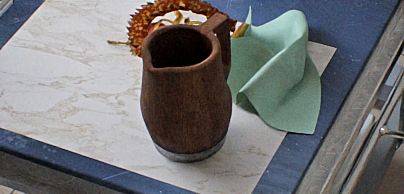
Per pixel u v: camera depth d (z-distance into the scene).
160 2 1.745
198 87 1.463
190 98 1.470
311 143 1.576
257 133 1.596
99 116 1.640
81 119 1.638
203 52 1.535
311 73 1.680
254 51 1.680
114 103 1.659
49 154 1.590
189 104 1.475
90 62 1.730
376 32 1.743
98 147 1.594
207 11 1.714
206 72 1.455
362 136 2.457
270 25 1.757
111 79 1.698
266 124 1.608
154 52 1.515
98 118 1.637
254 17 1.788
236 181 1.531
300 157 1.558
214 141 1.538
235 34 1.669
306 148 1.570
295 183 1.524
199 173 1.546
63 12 1.824
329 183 1.583
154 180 1.542
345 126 1.678
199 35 1.512
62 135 1.616
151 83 1.469
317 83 1.663
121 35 1.773
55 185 1.618
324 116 1.614
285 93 1.627
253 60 1.678
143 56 1.465
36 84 1.700
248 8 1.805
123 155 1.579
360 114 1.695
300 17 1.730
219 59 1.475
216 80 1.482
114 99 1.665
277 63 1.623
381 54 1.792
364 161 1.604
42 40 1.775
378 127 1.651
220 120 1.515
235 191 1.518
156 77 1.447
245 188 1.521
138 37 1.720
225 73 1.581
